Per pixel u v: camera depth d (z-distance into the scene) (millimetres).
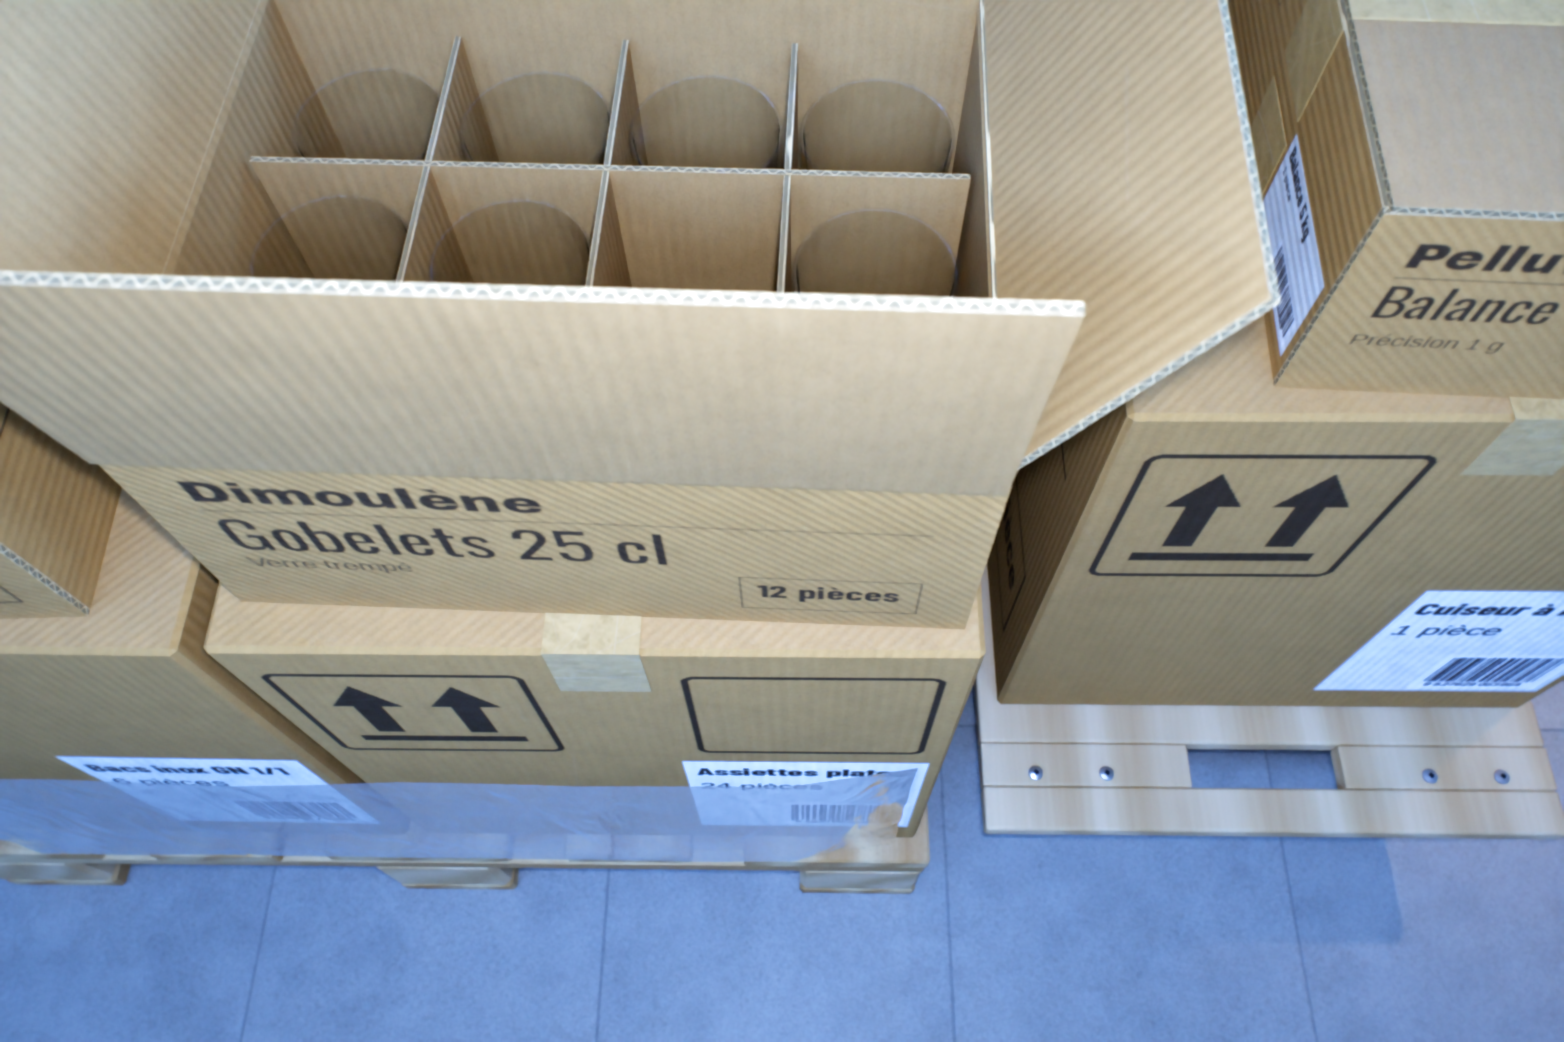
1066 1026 1004
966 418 393
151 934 1050
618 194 584
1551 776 945
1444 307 530
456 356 368
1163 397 591
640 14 600
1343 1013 1005
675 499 480
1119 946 1032
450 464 452
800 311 333
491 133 678
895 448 419
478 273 644
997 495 464
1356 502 660
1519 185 481
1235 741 963
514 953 1038
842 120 656
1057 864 1065
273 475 478
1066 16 508
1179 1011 1008
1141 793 944
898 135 664
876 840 935
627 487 473
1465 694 938
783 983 1023
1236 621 813
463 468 455
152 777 800
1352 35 526
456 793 829
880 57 617
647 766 762
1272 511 671
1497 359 561
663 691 632
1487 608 788
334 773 792
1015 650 894
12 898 1066
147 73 512
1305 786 1093
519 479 471
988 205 523
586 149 685
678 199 585
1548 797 938
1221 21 416
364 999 1023
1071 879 1059
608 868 968
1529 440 598
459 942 1043
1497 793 940
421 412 409
